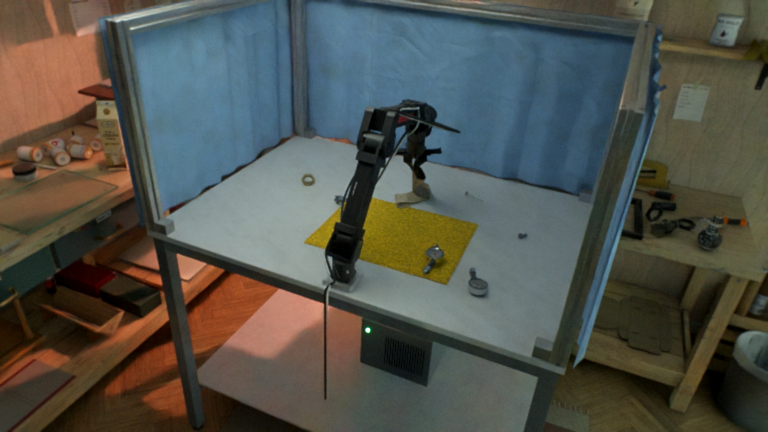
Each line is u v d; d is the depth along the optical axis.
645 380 2.476
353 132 2.284
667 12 2.188
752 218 2.413
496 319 1.399
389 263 1.579
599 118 1.854
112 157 2.095
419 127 1.674
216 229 1.698
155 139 1.650
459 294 1.479
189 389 2.022
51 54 2.300
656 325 2.476
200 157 1.853
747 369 2.158
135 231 2.921
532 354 1.286
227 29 1.819
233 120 1.971
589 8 2.290
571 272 1.588
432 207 1.876
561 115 1.906
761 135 2.255
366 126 1.435
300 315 2.393
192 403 2.060
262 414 2.215
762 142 2.265
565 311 1.194
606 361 2.382
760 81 2.166
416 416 1.964
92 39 2.463
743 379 2.198
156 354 2.475
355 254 1.435
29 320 2.311
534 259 1.637
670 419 2.295
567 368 2.516
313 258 1.590
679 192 2.404
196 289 2.622
